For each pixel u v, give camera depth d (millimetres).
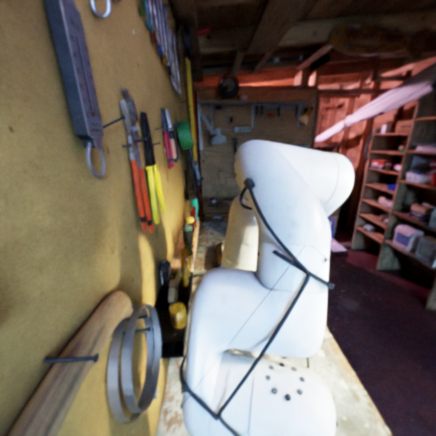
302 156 317
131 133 393
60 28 205
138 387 406
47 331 193
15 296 163
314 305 252
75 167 240
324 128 4977
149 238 507
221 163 2920
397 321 2100
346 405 549
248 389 259
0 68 157
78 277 239
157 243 577
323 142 4236
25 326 171
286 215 258
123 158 372
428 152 2147
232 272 290
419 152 2240
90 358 188
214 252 1275
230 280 277
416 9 1596
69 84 220
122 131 371
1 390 150
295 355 258
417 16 1609
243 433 246
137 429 395
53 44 212
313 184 320
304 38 1624
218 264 1067
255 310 253
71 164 233
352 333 1983
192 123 1485
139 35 482
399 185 2510
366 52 1651
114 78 347
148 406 340
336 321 2112
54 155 208
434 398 1491
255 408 248
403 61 2852
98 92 295
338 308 2268
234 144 2797
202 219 2194
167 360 647
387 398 1495
